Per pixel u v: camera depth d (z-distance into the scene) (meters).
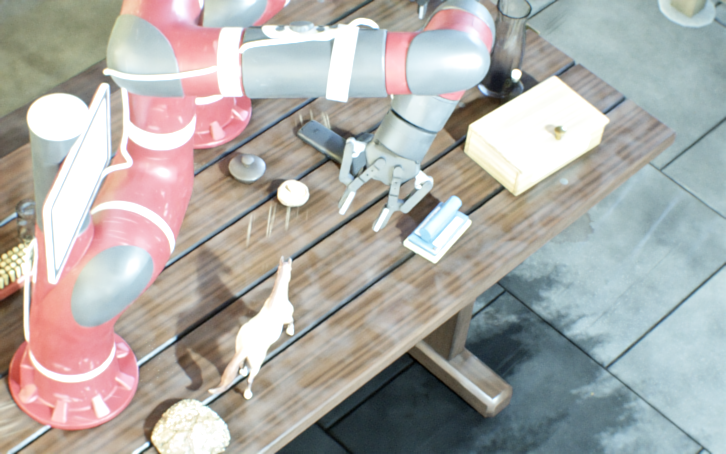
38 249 2.396
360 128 3.107
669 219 4.073
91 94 3.534
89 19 4.348
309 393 2.699
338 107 3.138
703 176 4.183
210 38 2.097
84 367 2.548
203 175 2.991
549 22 4.514
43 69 4.209
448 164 3.068
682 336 3.833
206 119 3.026
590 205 3.061
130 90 2.134
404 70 2.073
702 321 3.868
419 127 2.255
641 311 3.871
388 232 2.944
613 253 3.982
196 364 2.715
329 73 2.076
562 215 3.011
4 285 2.753
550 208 3.020
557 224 2.998
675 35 4.532
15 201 2.908
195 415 2.602
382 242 2.928
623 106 3.217
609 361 3.767
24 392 2.623
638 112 3.210
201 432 2.589
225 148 3.040
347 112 3.131
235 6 2.787
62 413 2.602
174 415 2.600
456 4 2.187
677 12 4.590
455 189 3.028
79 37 4.299
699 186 4.159
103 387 2.617
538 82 3.237
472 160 3.081
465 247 2.938
